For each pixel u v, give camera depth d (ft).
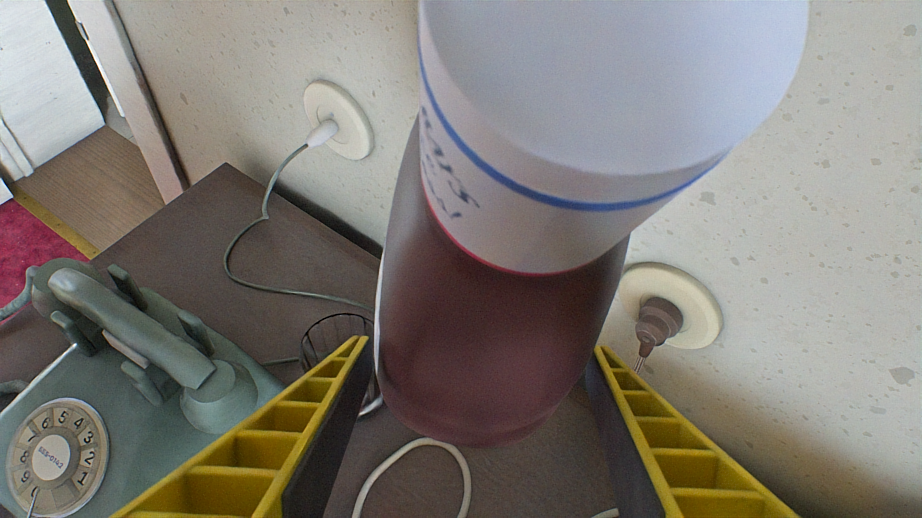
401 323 0.506
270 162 2.680
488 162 0.255
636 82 0.229
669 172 0.226
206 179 2.692
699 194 1.500
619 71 0.229
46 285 1.911
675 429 0.452
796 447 1.842
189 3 2.293
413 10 1.675
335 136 2.203
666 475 0.409
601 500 1.973
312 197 2.651
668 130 0.226
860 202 1.281
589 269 0.451
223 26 2.255
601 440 0.520
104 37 2.785
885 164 1.207
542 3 0.232
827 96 1.193
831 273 1.421
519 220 0.298
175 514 0.328
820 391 1.655
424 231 0.457
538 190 0.254
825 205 1.330
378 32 1.806
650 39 0.231
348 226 2.621
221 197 2.637
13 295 5.511
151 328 1.779
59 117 6.288
